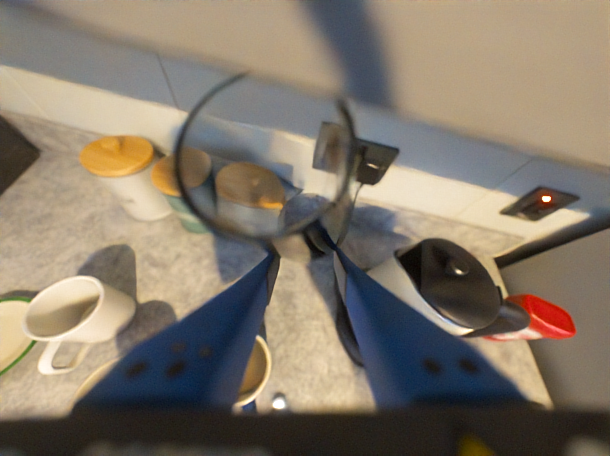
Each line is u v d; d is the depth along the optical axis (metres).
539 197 0.394
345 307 0.406
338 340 0.386
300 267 0.455
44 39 0.311
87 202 0.451
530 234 0.505
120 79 0.343
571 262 0.434
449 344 0.056
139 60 0.314
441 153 0.360
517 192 0.402
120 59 0.317
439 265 0.253
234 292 0.083
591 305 0.392
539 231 0.492
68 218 0.424
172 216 0.469
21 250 0.376
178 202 0.361
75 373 0.299
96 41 0.302
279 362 0.351
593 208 0.414
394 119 0.326
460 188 0.415
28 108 0.422
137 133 0.430
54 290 0.282
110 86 0.356
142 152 0.371
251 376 0.328
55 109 0.413
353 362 0.368
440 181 0.409
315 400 0.331
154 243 0.427
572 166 0.343
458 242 0.546
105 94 0.369
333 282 0.449
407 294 0.253
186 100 0.355
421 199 0.457
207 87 0.331
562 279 0.442
